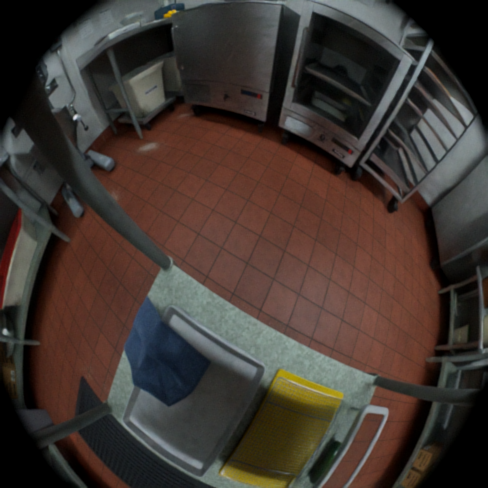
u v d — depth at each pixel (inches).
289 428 14.31
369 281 31.59
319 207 36.51
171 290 19.43
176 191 35.65
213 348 16.13
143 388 13.11
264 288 30.10
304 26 12.18
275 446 13.39
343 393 16.06
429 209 39.71
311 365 17.47
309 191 37.78
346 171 42.18
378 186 42.46
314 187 38.38
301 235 33.83
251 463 12.37
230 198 35.57
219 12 12.91
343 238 34.44
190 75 30.54
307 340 27.49
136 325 17.05
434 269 33.03
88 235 31.10
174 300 19.09
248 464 12.24
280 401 15.57
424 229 40.24
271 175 38.43
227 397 14.51
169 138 42.28
